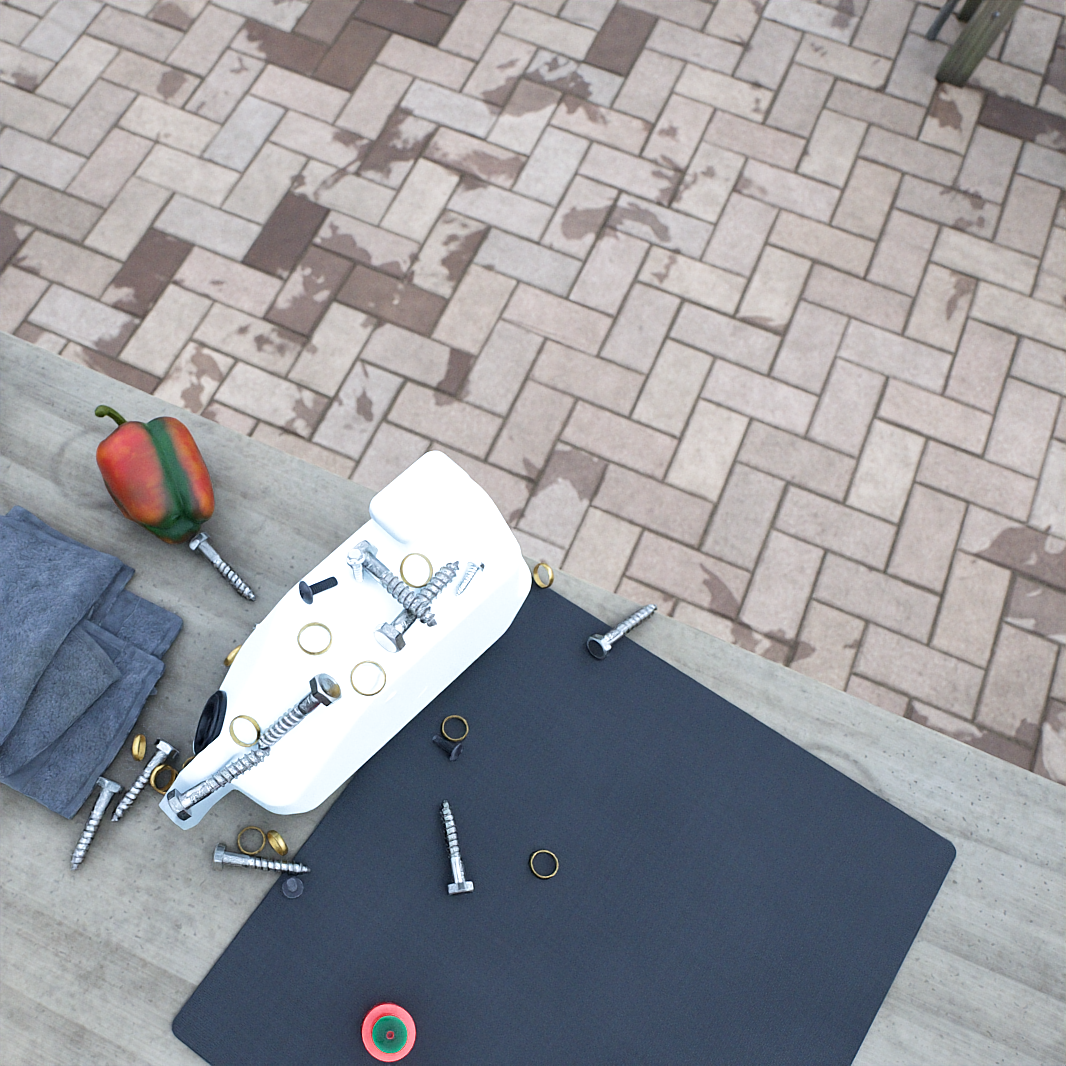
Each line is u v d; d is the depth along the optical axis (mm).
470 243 1738
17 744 557
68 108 1850
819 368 1648
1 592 584
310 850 562
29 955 543
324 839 564
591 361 1651
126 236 1738
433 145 1819
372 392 1626
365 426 1603
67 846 564
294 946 543
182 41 1909
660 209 1767
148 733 588
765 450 1591
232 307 1690
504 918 549
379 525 451
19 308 1682
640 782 577
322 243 1735
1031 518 1550
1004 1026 532
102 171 1792
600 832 566
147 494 574
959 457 1589
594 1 1955
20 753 554
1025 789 579
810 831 567
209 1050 524
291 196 1773
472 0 1955
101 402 670
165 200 1769
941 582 1509
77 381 676
